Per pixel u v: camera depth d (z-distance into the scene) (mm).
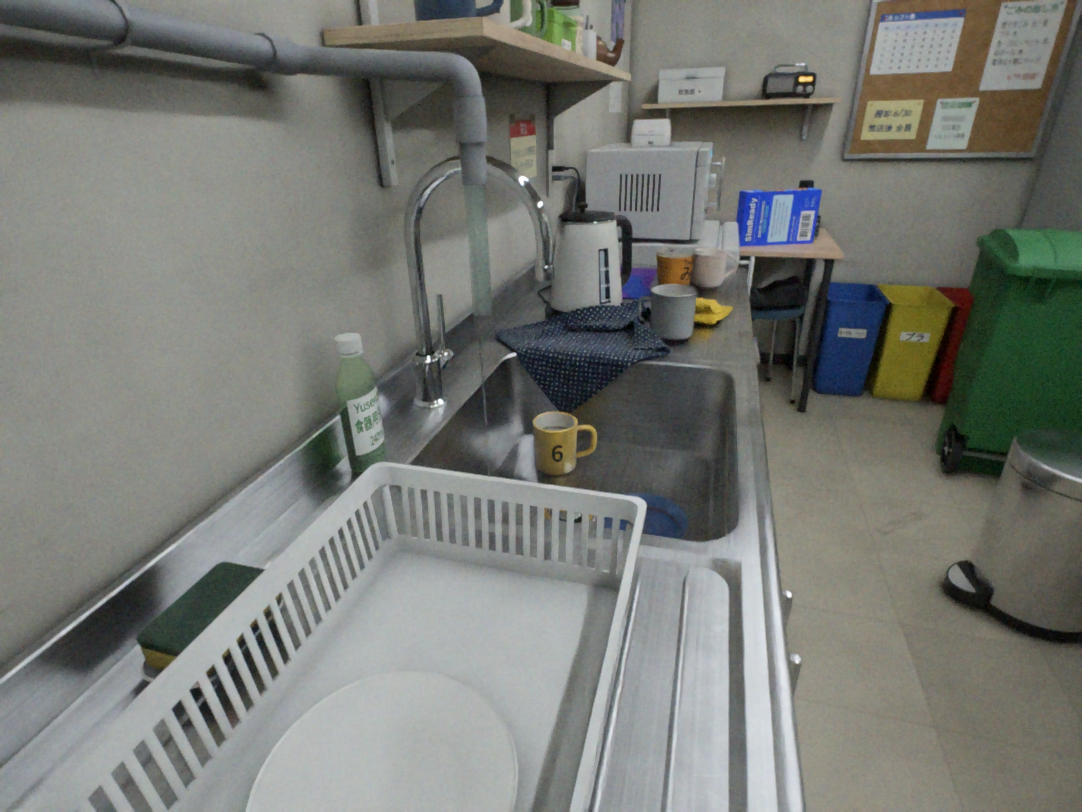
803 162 2712
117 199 473
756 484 708
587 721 438
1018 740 1251
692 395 1067
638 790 398
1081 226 2152
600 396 1118
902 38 2411
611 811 386
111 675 485
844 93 2561
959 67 2401
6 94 393
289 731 414
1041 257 1786
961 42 2367
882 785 1175
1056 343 1832
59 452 449
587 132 2046
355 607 546
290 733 413
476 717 425
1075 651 1450
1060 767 1198
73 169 439
